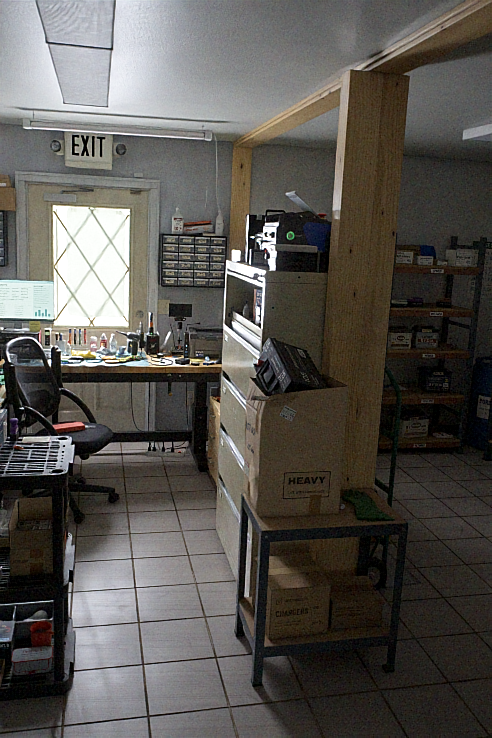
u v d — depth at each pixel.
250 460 2.744
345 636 2.719
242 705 2.542
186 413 5.603
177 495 4.502
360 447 2.968
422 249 5.512
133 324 5.389
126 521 4.070
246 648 2.889
